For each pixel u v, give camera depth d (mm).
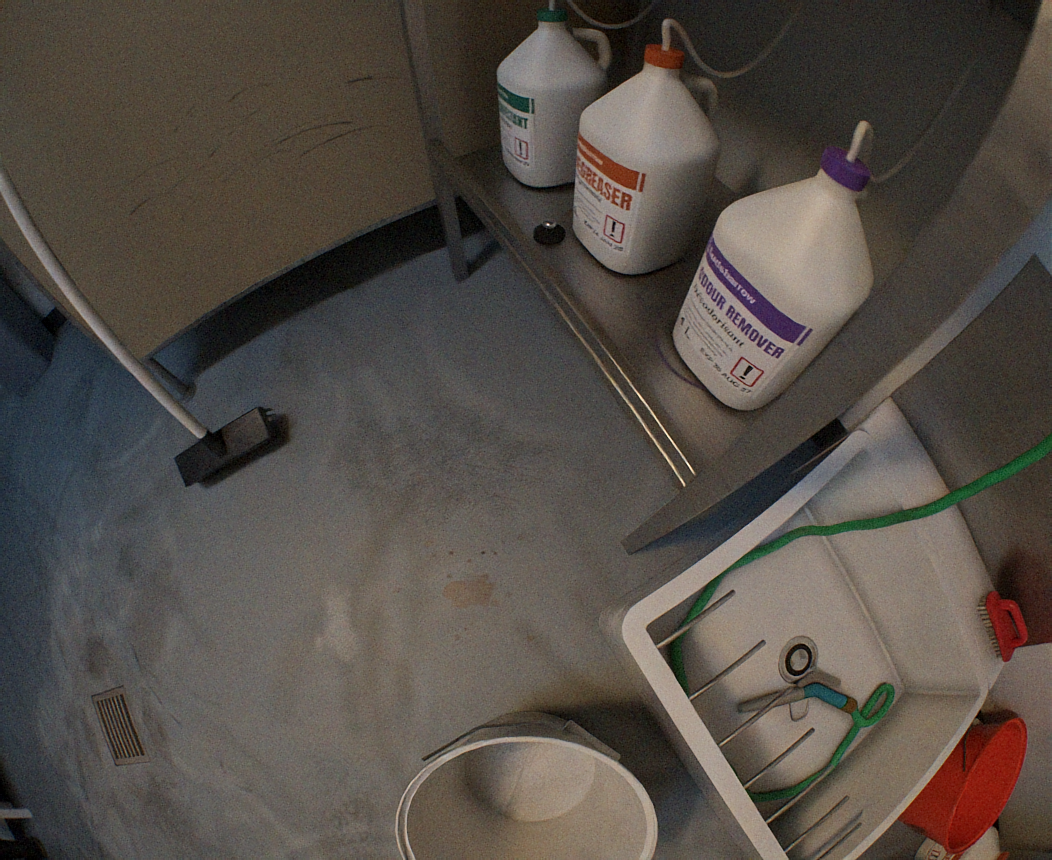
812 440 782
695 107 366
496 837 428
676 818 479
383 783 518
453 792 466
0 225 238
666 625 618
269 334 927
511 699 597
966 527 438
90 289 483
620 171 412
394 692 598
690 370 487
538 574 690
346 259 1027
